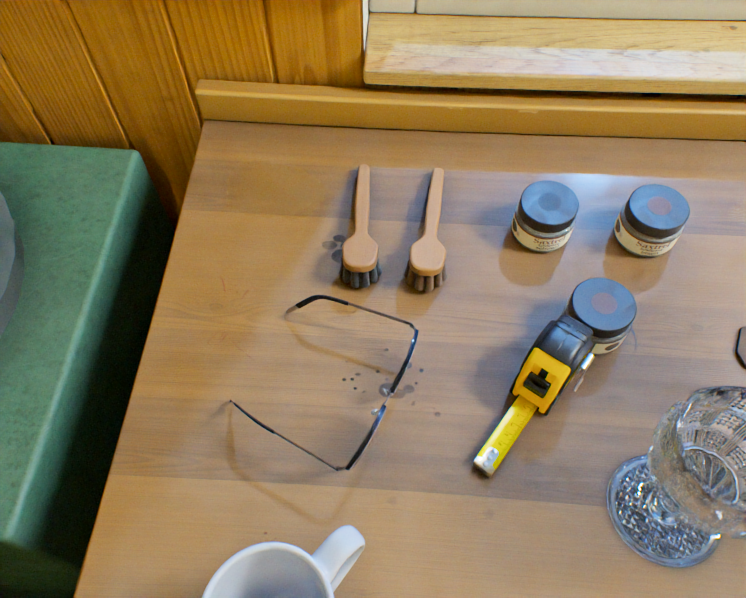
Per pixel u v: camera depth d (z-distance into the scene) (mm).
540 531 556
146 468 584
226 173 745
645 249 674
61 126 871
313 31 723
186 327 651
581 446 591
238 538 555
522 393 596
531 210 661
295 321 653
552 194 670
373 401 612
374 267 654
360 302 663
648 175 740
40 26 745
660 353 635
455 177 741
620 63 721
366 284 660
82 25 739
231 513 565
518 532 556
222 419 605
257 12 709
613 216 713
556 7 745
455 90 780
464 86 732
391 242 699
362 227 674
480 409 608
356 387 619
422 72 721
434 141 767
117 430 799
